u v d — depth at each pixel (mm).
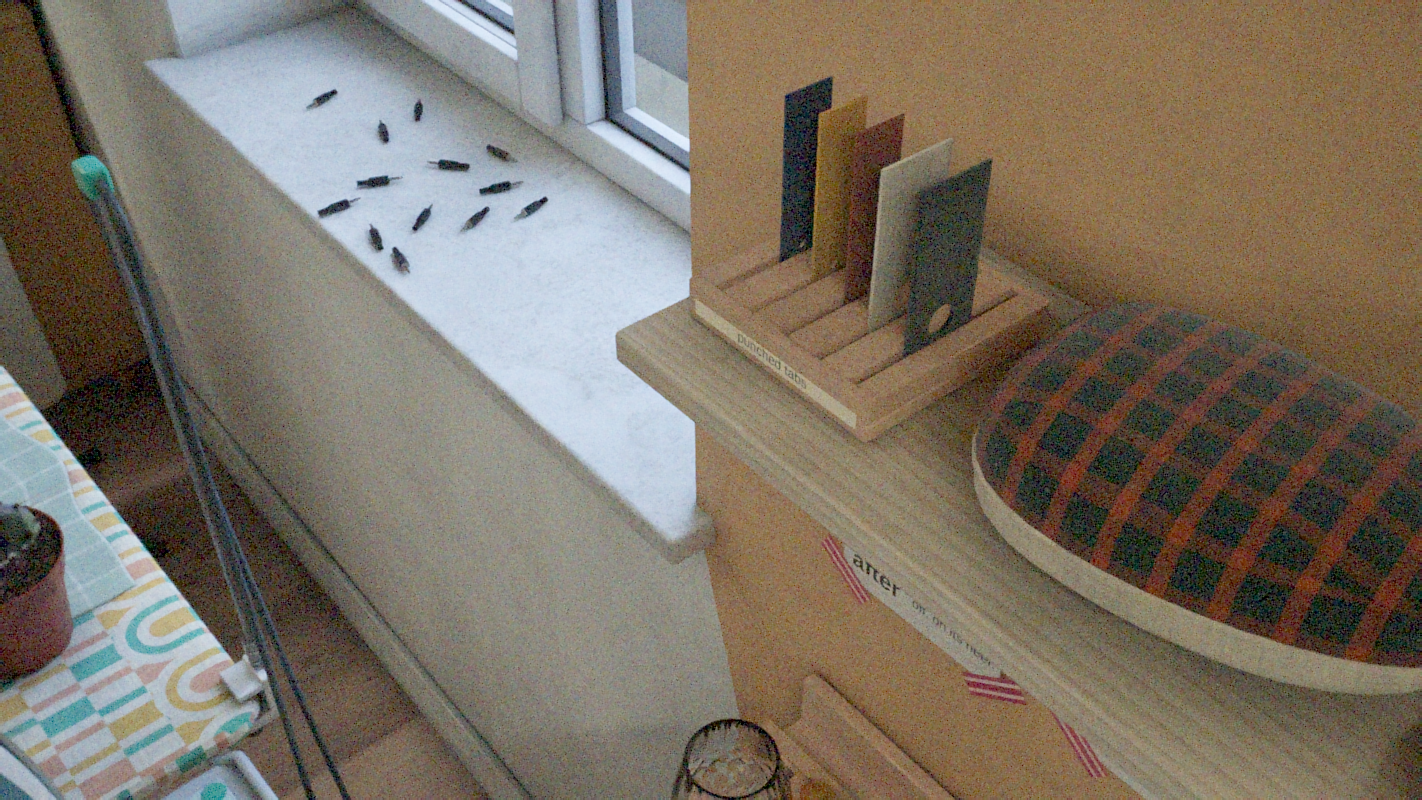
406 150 1636
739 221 942
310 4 1900
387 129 1660
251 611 1061
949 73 728
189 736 1117
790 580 1097
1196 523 493
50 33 2360
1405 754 502
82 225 2575
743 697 1261
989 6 687
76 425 2784
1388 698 522
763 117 872
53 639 1163
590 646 1524
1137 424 520
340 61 1815
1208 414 521
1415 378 587
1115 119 655
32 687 1157
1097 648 541
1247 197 615
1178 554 494
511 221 1515
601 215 1523
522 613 1663
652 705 1450
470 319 1378
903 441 635
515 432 1434
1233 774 496
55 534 1151
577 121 1586
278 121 1692
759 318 668
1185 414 521
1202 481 500
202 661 1176
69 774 1091
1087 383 538
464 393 1505
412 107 1717
